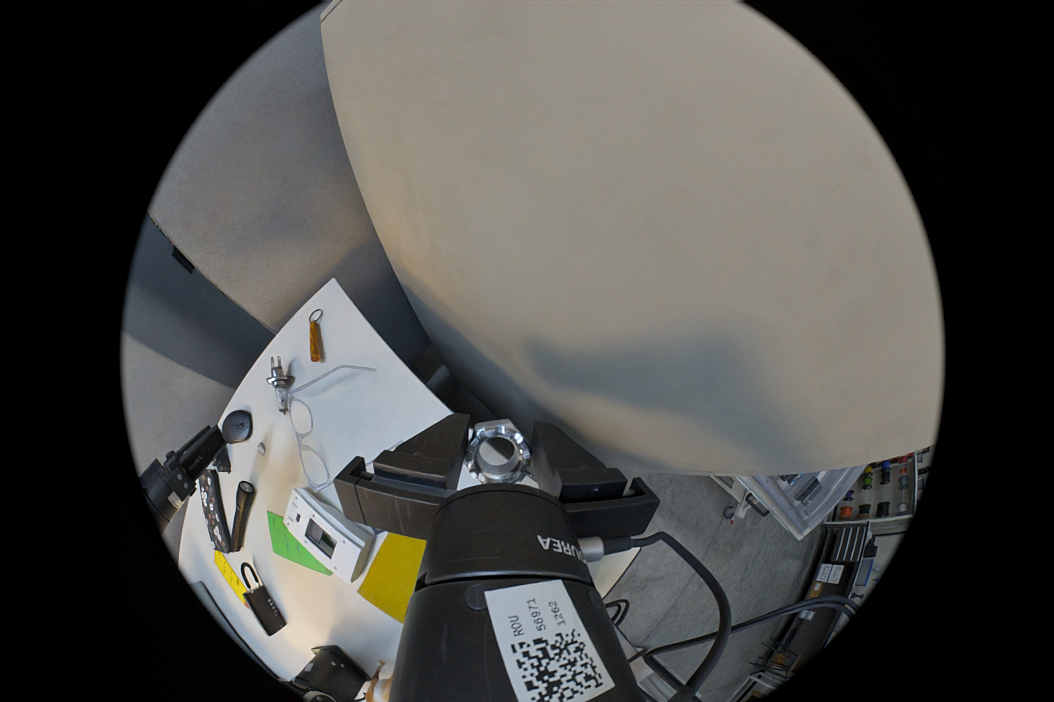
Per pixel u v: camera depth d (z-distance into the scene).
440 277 0.286
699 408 0.145
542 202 0.111
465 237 0.182
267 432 0.195
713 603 0.747
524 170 0.100
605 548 0.068
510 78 0.056
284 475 0.182
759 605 0.647
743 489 1.002
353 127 0.127
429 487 0.081
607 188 0.084
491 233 0.158
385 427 0.248
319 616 0.096
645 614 0.749
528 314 0.214
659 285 0.105
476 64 0.052
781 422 0.091
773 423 0.097
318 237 0.267
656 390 0.168
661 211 0.076
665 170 0.062
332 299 0.298
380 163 0.160
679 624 0.688
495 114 0.077
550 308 0.184
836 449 0.057
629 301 0.127
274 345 0.245
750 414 0.110
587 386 0.244
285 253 0.223
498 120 0.079
